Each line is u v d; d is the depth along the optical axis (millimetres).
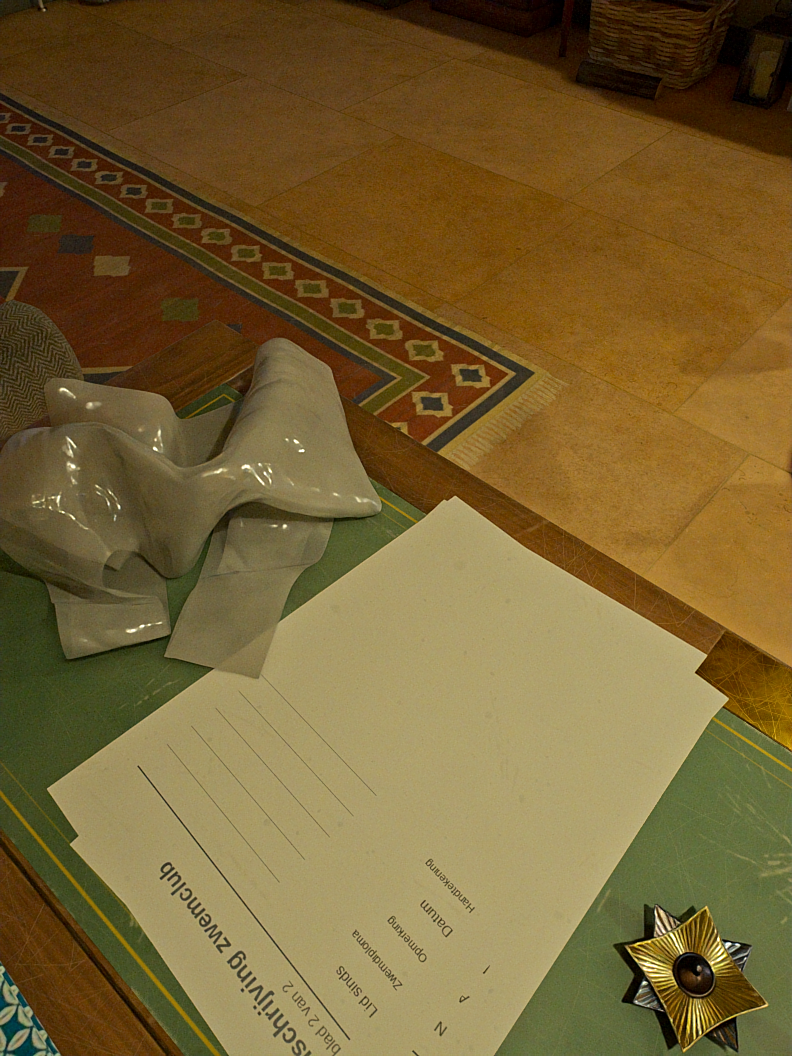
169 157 2519
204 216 2275
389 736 438
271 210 2306
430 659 469
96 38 3169
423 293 2037
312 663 468
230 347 661
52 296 2027
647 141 2572
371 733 439
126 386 629
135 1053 345
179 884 389
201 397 621
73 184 2399
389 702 451
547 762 428
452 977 363
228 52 3069
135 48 3100
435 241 2195
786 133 2603
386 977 363
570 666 466
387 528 535
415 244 2185
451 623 485
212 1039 348
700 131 2616
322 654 472
